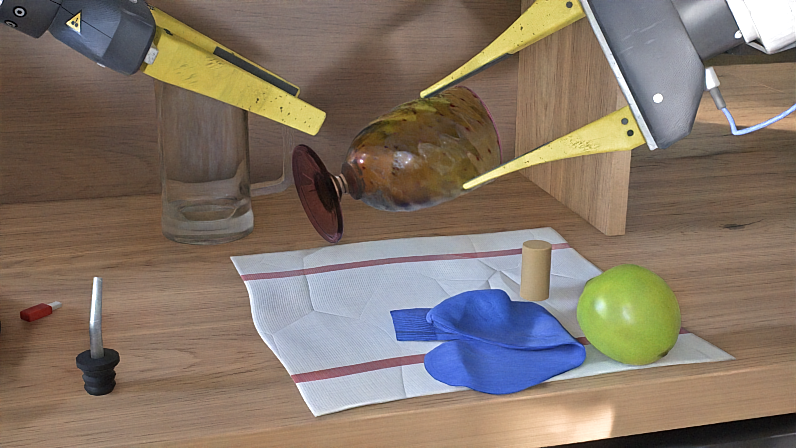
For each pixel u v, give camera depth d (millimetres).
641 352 755
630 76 744
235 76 710
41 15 671
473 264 972
